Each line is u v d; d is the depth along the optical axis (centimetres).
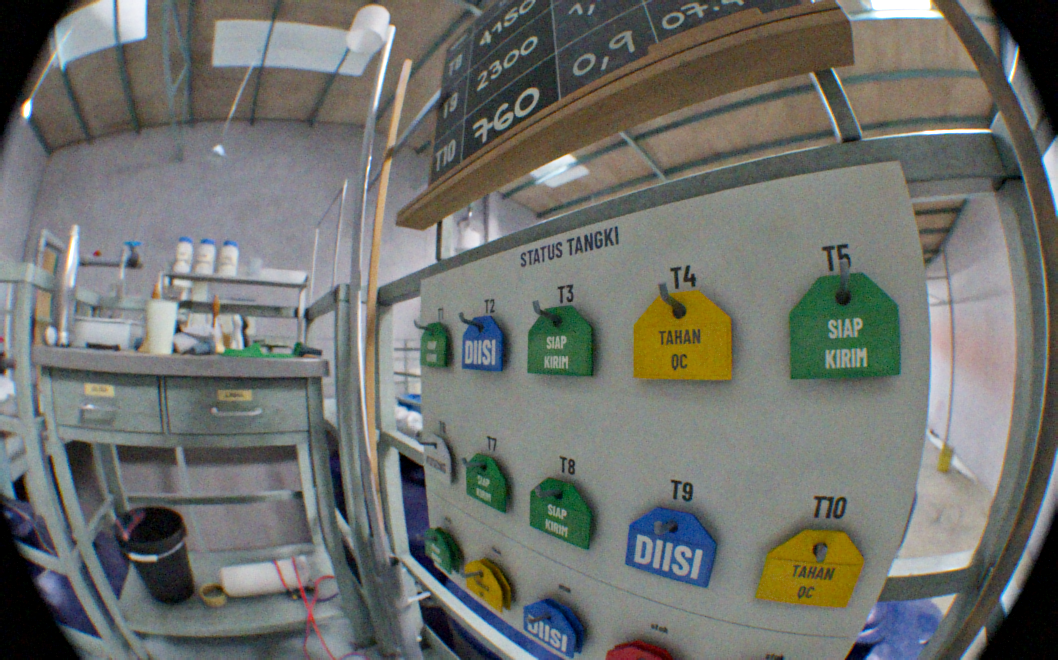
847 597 11.5
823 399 17.4
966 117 156.4
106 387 32.8
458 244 418.2
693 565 21.2
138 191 292.2
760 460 20.2
